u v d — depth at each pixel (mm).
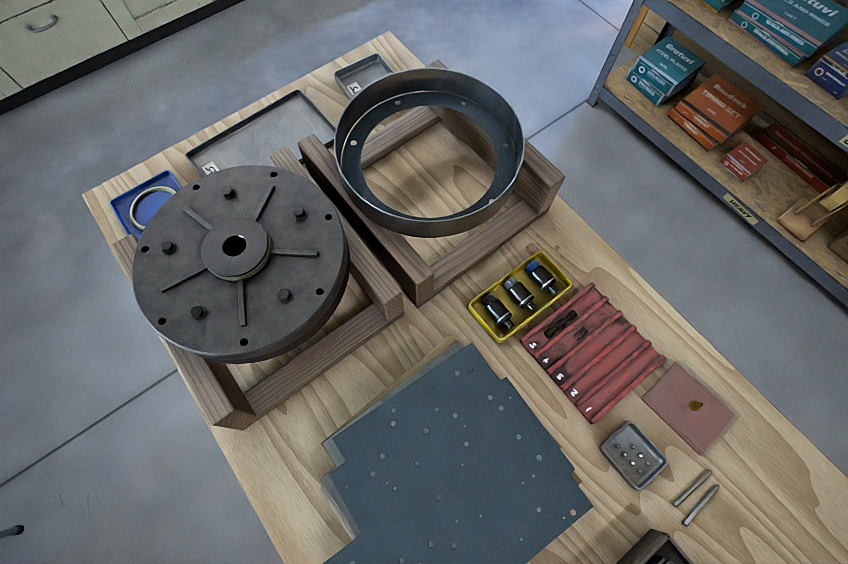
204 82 2040
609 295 687
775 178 1695
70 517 1372
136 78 2050
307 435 611
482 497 545
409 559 521
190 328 513
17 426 1473
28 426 1473
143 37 2088
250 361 539
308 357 632
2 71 1798
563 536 564
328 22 2186
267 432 612
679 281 1665
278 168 597
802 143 1741
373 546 526
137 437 1459
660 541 525
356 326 649
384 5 2231
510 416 581
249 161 780
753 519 571
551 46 2122
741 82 1795
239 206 575
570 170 1854
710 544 561
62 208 1789
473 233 728
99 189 762
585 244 720
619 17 2196
